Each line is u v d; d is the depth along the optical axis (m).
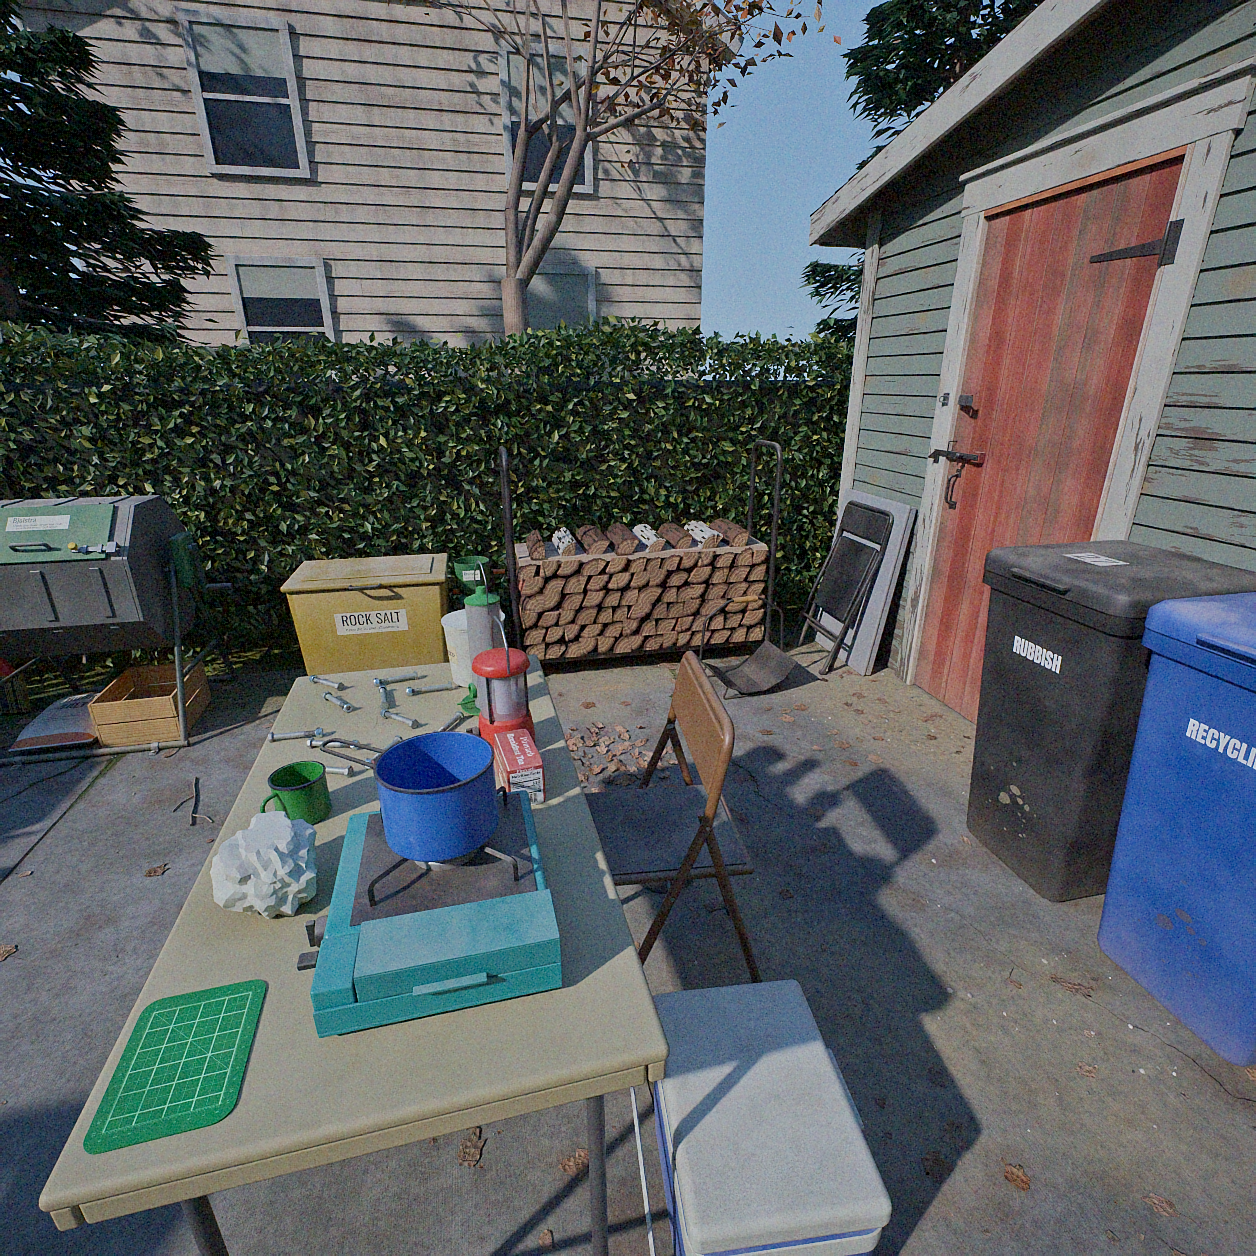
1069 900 1.961
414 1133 0.698
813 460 3.939
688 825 1.549
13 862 2.132
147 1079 0.712
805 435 3.849
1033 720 1.867
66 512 2.571
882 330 3.331
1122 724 1.690
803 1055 1.158
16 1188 1.271
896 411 3.275
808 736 2.865
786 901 1.962
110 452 3.088
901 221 3.123
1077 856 1.859
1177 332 1.938
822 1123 1.052
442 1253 1.174
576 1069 0.725
